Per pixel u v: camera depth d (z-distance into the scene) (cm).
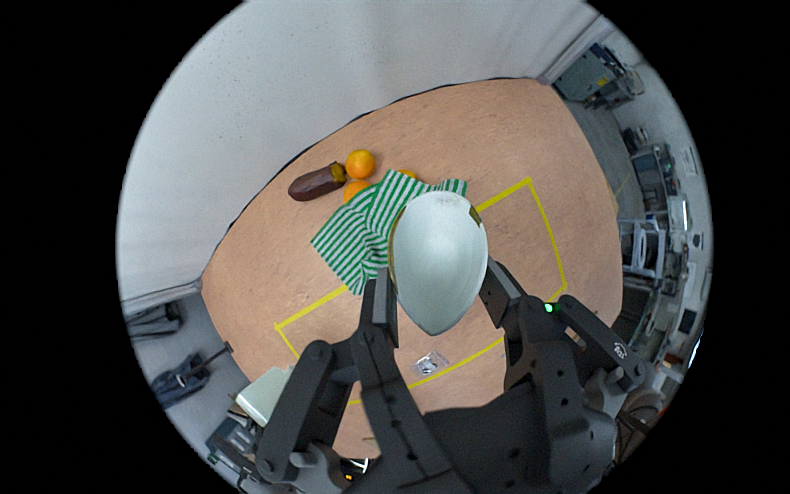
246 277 36.9
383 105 35.1
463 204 8.5
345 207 35.2
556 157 38.5
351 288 37.4
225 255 36.0
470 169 37.9
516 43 18.4
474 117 37.0
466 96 36.4
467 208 8.4
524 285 40.2
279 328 38.2
